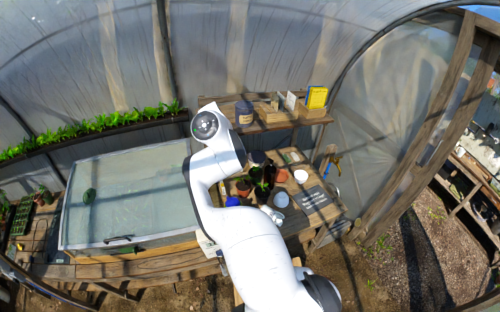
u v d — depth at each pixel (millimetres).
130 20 472
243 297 218
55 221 523
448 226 1833
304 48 1040
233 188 1087
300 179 1216
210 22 675
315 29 1302
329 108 1785
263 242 263
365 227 1576
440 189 2403
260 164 1220
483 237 1625
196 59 1078
